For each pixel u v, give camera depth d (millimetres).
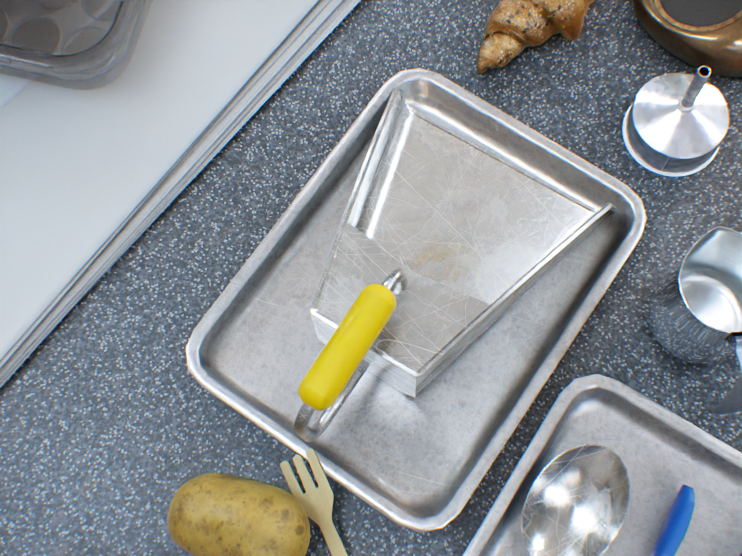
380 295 662
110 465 769
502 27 839
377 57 871
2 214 817
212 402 782
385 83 835
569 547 731
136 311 806
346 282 726
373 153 777
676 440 755
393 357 705
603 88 855
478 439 763
